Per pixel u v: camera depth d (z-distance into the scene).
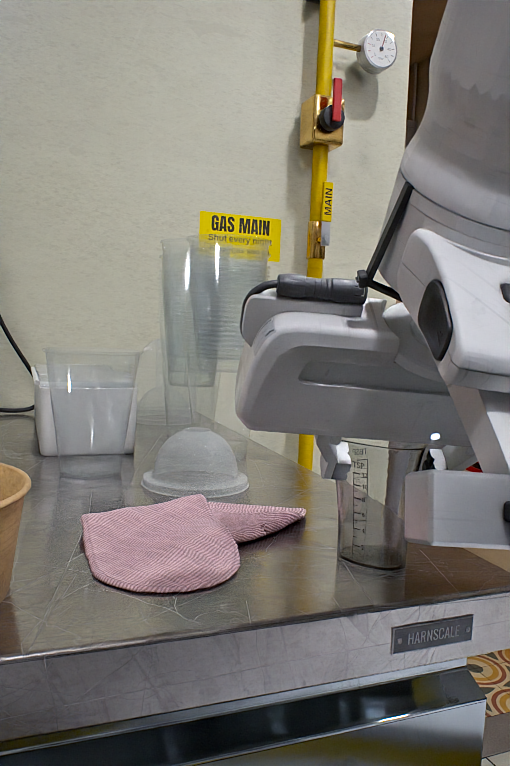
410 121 3.106
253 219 1.119
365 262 1.208
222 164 1.091
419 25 2.717
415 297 0.271
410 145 0.275
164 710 0.310
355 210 1.190
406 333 0.328
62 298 1.016
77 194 1.010
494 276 0.250
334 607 0.347
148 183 1.049
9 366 0.996
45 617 0.321
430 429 0.352
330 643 0.341
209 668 0.317
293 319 0.311
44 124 0.983
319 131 1.074
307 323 0.309
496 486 0.216
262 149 1.114
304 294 0.309
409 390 0.336
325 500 0.561
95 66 1.002
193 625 0.320
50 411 0.682
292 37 1.116
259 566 0.402
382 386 0.334
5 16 0.950
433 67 0.247
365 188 1.194
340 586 0.376
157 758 0.350
